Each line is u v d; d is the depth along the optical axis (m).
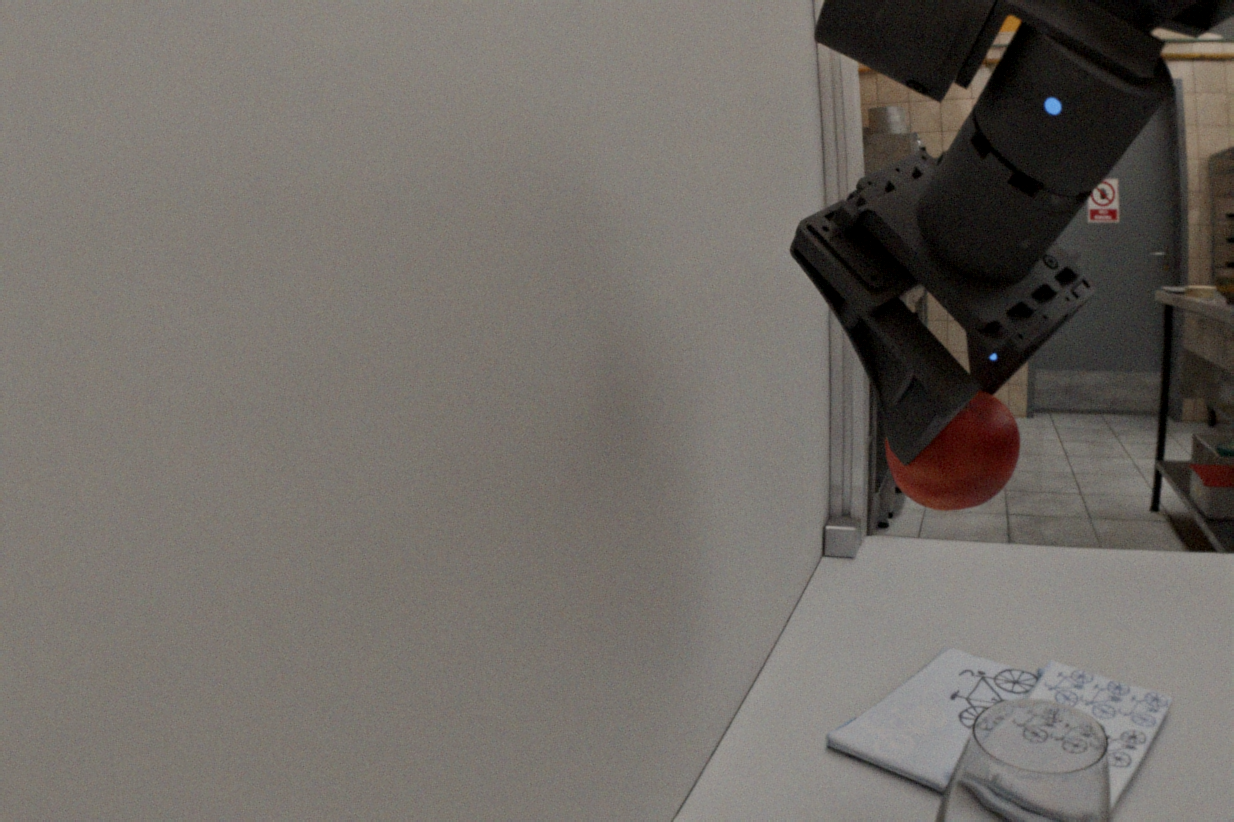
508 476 0.289
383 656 0.227
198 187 0.166
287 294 0.193
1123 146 0.241
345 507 0.213
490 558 0.279
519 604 0.297
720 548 0.525
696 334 0.470
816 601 0.767
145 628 0.155
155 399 0.158
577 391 0.336
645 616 0.410
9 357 0.128
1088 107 0.228
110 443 0.148
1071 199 0.262
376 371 0.224
